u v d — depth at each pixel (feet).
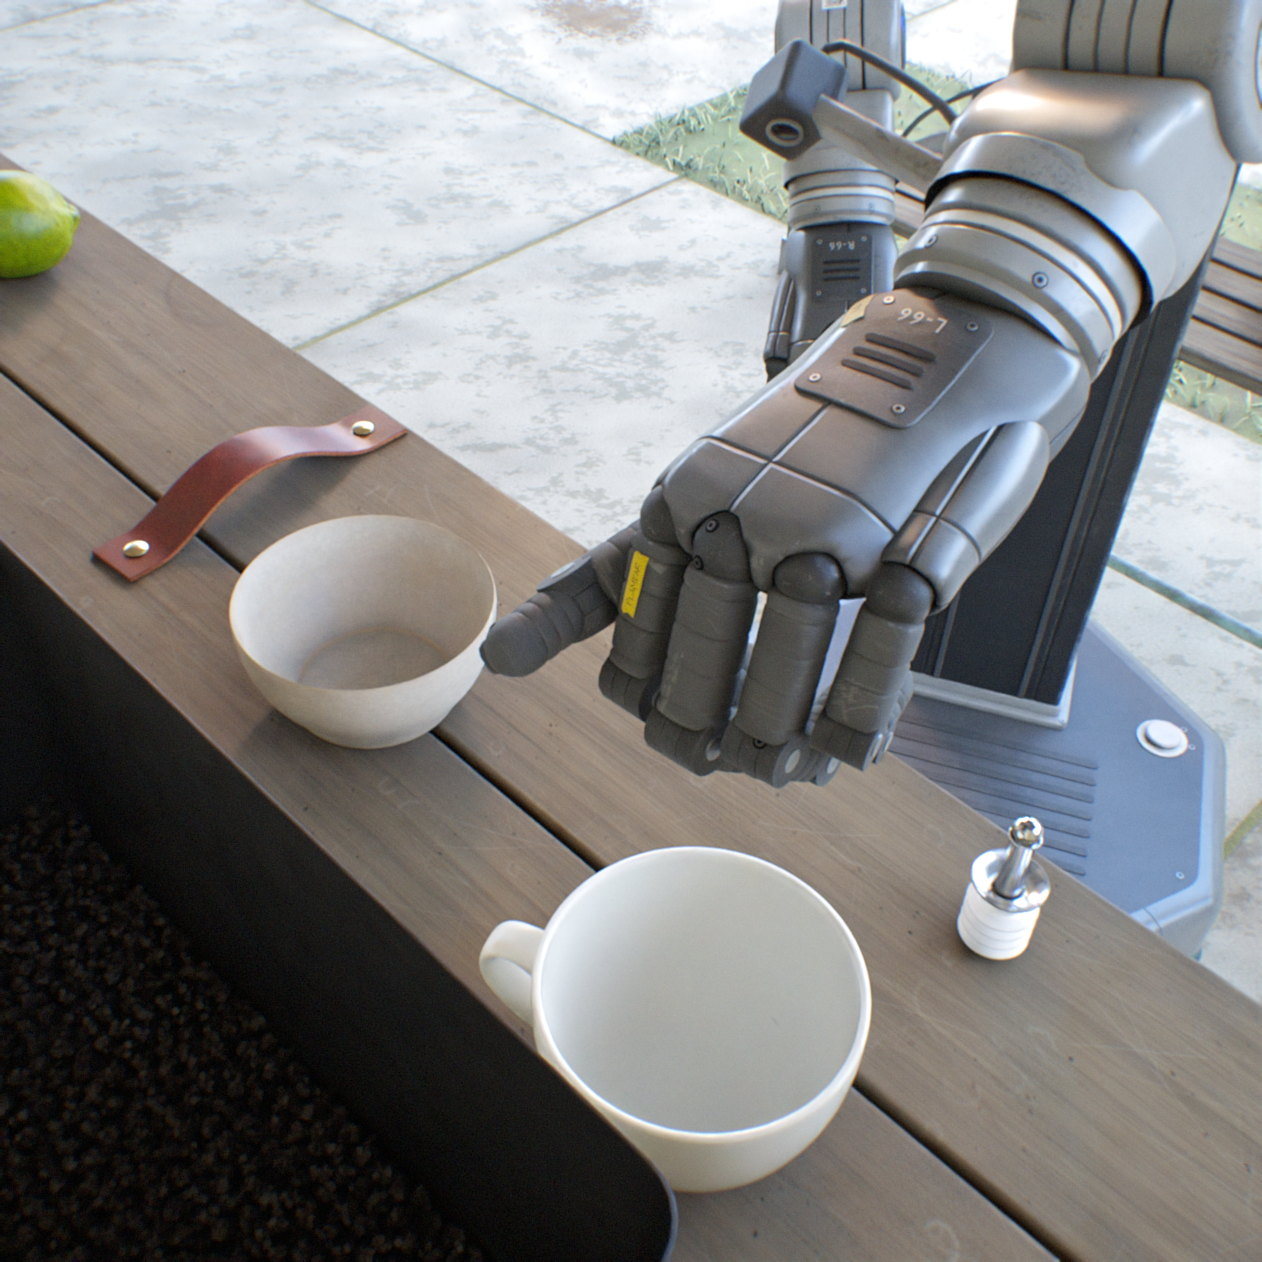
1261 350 5.000
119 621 1.953
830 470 1.059
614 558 1.179
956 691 4.652
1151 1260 1.346
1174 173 1.140
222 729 1.812
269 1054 1.376
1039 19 1.232
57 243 2.553
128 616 1.961
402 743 1.802
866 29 2.525
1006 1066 1.491
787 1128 1.209
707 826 1.716
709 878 1.441
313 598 1.894
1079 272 1.123
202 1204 1.264
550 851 1.683
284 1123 1.323
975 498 1.054
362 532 1.886
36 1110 1.299
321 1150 1.277
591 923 1.422
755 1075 1.454
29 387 2.362
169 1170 1.299
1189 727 4.601
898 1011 1.536
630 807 1.734
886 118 2.554
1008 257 1.118
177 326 2.507
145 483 2.180
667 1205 0.891
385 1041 1.164
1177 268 1.196
